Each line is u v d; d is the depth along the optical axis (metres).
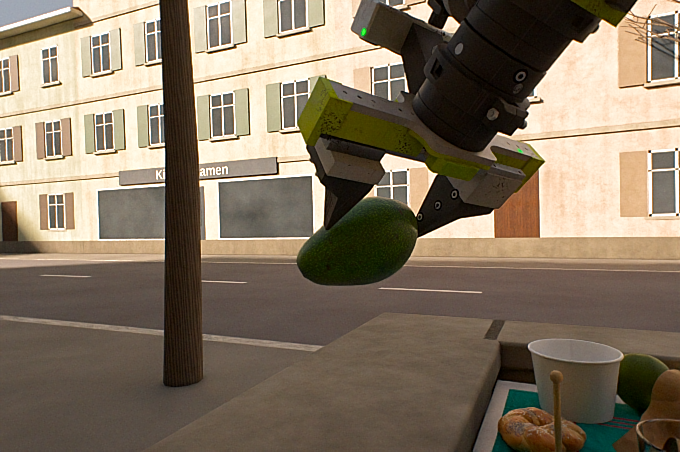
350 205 0.312
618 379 0.639
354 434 0.491
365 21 0.317
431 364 0.717
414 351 0.788
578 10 0.228
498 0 0.242
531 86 0.263
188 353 3.063
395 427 0.505
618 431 0.582
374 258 0.334
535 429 0.527
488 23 0.247
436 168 0.284
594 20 0.236
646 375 0.617
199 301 3.147
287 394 0.608
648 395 0.612
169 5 3.073
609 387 0.601
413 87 0.318
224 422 0.530
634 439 0.501
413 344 0.832
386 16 0.313
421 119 0.283
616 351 0.638
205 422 0.532
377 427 0.506
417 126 0.279
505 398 0.692
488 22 0.247
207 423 0.529
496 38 0.246
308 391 0.617
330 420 0.527
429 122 0.280
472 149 0.285
